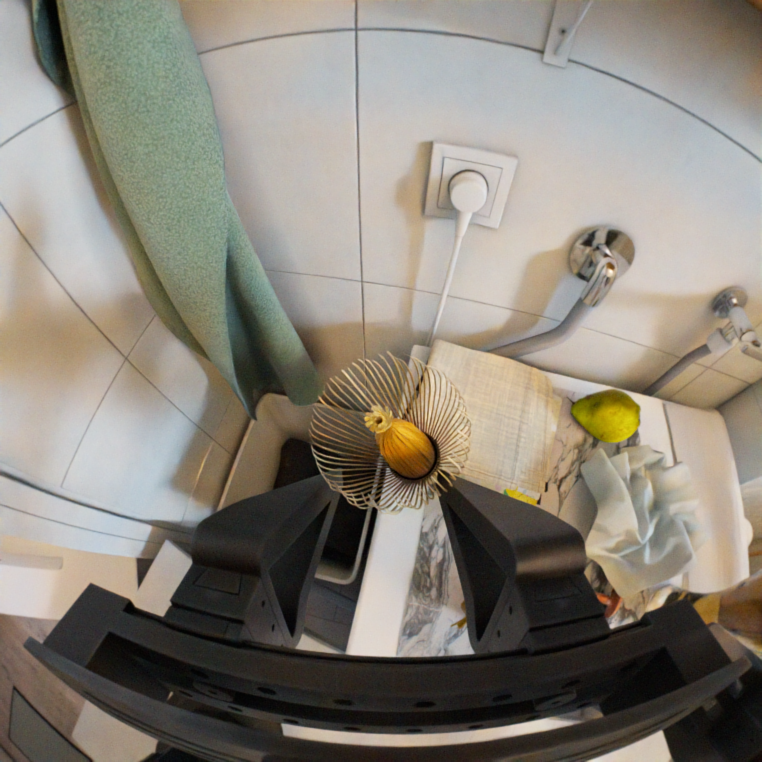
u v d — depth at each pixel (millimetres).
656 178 202
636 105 157
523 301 388
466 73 183
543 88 177
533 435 352
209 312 302
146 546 410
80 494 285
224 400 632
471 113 213
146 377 396
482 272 366
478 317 433
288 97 222
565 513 315
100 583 472
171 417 467
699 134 149
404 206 313
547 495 327
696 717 56
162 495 458
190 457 534
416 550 299
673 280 284
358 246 372
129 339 349
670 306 315
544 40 142
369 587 279
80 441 287
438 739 272
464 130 229
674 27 88
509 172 246
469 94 199
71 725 482
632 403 306
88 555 489
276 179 305
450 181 269
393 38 167
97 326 292
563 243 301
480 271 365
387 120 234
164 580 368
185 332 404
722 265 238
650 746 212
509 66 169
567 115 189
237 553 63
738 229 196
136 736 221
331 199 320
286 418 880
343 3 143
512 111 202
